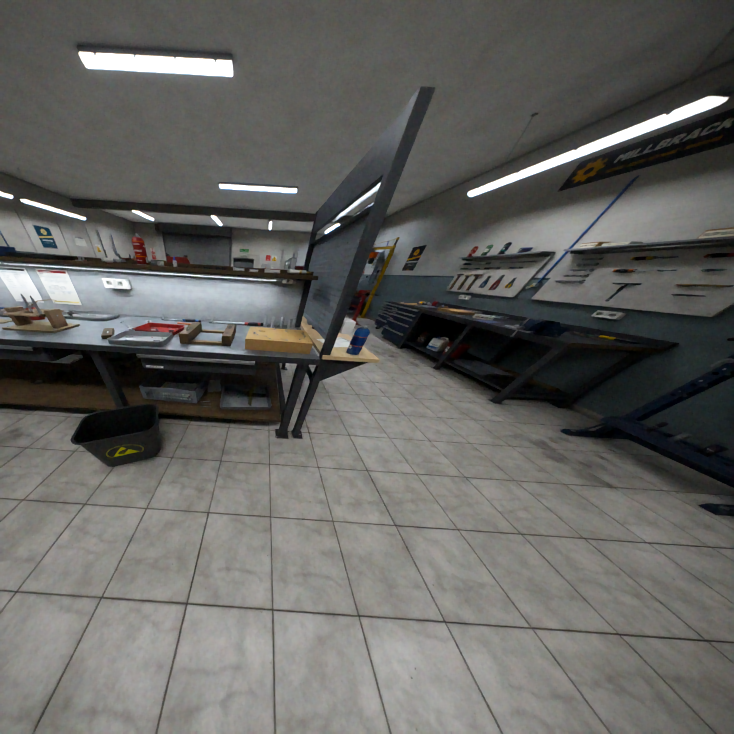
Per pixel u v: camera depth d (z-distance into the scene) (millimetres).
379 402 1891
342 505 1017
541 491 1151
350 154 2817
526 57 1502
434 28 1366
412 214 4537
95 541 829
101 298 1431
